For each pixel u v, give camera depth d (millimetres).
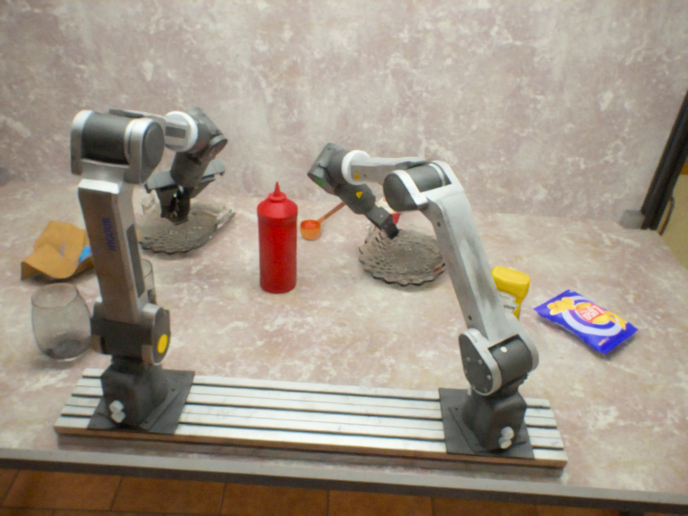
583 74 1353
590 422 992
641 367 1108
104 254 751
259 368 1053
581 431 975
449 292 1267
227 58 1365
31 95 1434
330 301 1220
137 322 812
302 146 1480
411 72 1366
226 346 1094
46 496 1674
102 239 738
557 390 1048
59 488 1697
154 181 1051
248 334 1124
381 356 1094
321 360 1077
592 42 1314
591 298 1277
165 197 1108
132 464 904
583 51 1325
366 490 934
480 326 829
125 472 932
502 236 1468
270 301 1209
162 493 1700
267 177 1532
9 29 1349
